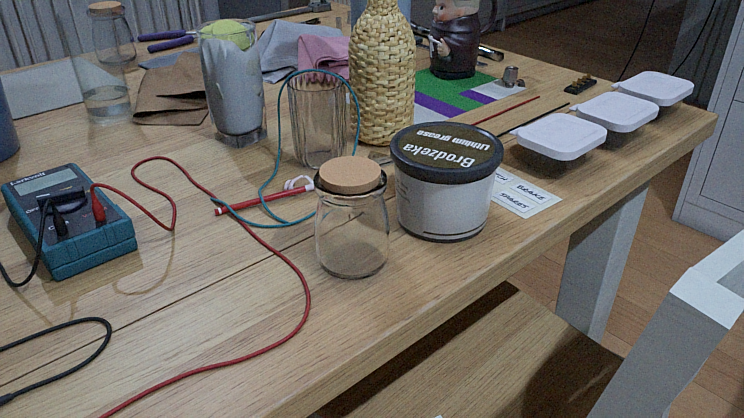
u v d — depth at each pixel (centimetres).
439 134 58.0
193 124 80.1
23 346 45.4
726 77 165.2
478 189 53.8
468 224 55.8
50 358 44.4
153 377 42.8
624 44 355.4
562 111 83.4
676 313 33.8
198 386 42.1
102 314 48.4
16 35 255.4
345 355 44.6
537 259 176.4
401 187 55.8
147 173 68.6
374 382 79.7
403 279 52.2
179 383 42.3
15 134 72.9
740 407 130.4
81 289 51.1
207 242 57.0
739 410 129.7
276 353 44.8
